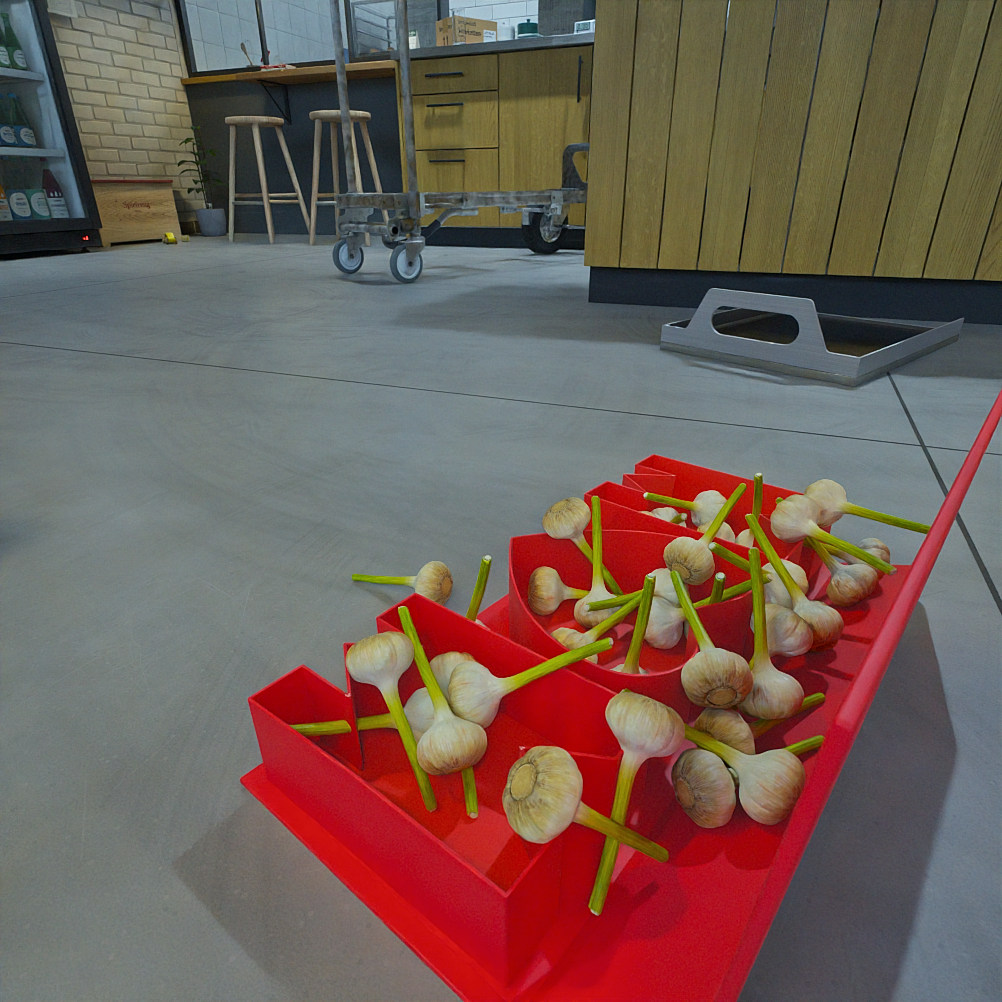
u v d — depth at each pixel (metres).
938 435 0.848
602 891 0.282
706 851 0.306
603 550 0.497
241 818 0.340
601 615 0.446
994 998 0.263
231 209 3.926
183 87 4.462
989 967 0.273
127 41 4.052
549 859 0.261
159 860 0.319
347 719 0.343
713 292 1.183
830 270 1.548
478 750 0.329
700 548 0.442
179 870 0.315
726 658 0.333
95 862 0.319
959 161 1.378
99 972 0.274
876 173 1.439
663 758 0.368
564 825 0.247
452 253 3.207
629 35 1.507
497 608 0.501
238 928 0.290
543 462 0.775
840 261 1.533
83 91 3.854
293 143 4.339
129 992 0.267
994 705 0.410
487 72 3.112
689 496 0.616
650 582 0.360
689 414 0.933
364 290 2.079
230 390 1.061
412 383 1.091
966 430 0.864
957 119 1.352
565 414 0.937
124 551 0.592
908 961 0.275
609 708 0.304
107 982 0.270
